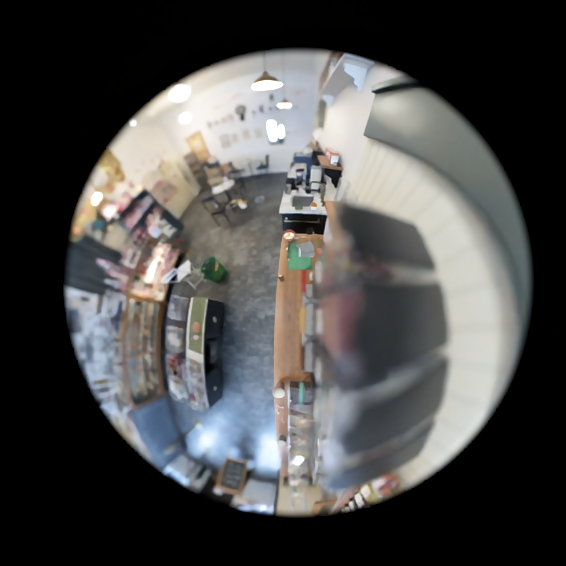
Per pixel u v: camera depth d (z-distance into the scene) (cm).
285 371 67.9
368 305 12.2
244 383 126.4
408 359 9.6
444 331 10.3
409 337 10.7
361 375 9.5
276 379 65.5
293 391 56.6
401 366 9.4
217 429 79.3
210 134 123.7
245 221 227.7
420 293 12.8
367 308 12.1
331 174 70.6
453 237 9.8
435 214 12.8
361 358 10.2
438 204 11.1
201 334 108.2
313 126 158.4
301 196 127.1
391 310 12.0
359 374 9.6
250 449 67.9
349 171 55.1
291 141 212.5
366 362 10.0
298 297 86.2
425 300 12.4
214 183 295.3
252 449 68.6
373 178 32.1
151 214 121.2
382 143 18.2
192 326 110.3
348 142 42.8
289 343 75.1
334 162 59.7
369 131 17.8
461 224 7.2
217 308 143.7
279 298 85.6
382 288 13.0
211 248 203.7
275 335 76.7
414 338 10.6
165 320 146.4
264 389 125.3
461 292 8.9
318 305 42.2
